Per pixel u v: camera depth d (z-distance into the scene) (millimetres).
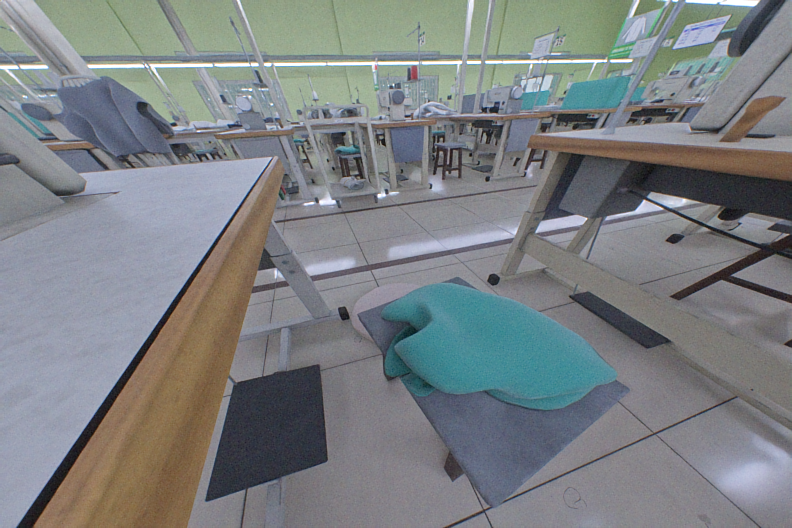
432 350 306
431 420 295
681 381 699
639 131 588
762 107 353
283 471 511
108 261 142
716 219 1600
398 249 1455
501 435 277
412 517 490
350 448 597
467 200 2172
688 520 469
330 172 3554
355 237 1628
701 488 507
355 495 523
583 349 317
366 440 610
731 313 907
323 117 1631
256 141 1766
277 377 694
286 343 827
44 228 196
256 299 1113
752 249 1272
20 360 83
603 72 3569
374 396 704
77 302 110
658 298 565
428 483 534
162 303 106
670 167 537
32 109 1464
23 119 2314
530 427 282
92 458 57
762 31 409
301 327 922
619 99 2520
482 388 282
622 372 731
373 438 613
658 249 1317
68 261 145
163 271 129
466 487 525
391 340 400
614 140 478
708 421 611
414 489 527
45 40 2019
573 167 783
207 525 494
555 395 273
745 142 386
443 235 1589
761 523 462
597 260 1253
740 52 451
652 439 584
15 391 73
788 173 311
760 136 412
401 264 1309
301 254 1459
